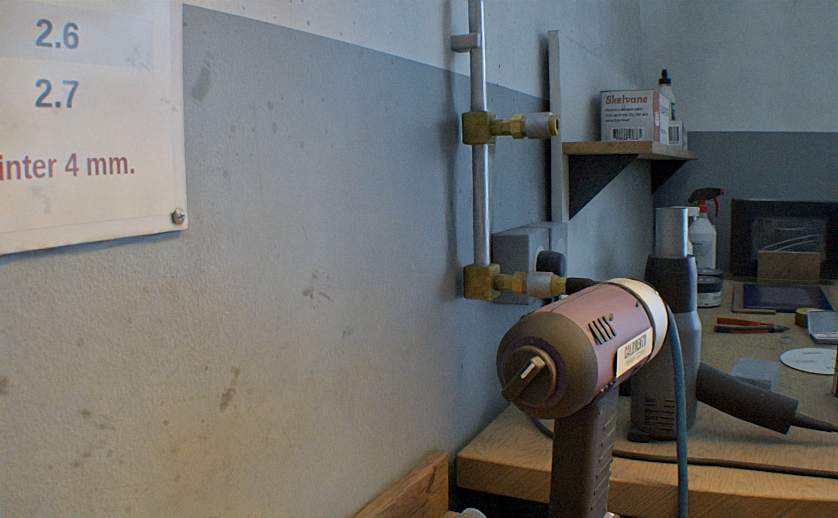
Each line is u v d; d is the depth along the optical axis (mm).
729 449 652
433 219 657
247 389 424
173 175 355
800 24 1630
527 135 657
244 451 421
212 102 387
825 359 914
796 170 1693
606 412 433
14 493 270
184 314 374
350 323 531
